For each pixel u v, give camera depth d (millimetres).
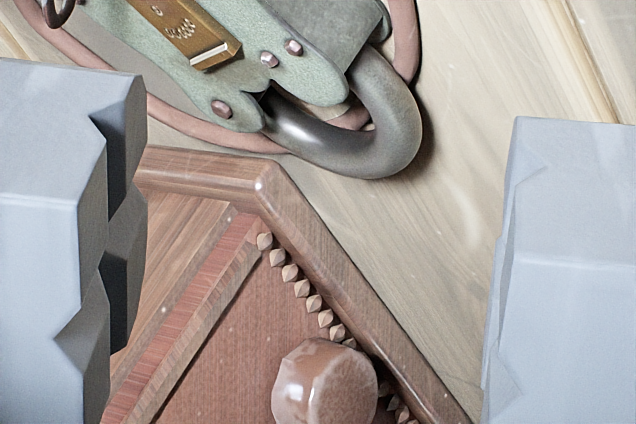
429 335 483
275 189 440
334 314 475
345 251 466
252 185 437
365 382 461
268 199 439
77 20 436
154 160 467
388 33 358
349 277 466
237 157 449
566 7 326
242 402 451
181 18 352
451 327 470
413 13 345
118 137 91
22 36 464
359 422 461
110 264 95
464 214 411
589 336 82
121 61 443
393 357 485
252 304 450
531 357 83
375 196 428
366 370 461
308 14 343
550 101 349
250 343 451
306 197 451
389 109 358
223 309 439
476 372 487
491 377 89
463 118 374
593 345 82
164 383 426
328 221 456
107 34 434
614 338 82
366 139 380
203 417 441
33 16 439
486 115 368
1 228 82
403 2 340
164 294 438
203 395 440
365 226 447
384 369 490
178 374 429
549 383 84
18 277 84
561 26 328
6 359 87
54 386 88
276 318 457
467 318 459
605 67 330
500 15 334
